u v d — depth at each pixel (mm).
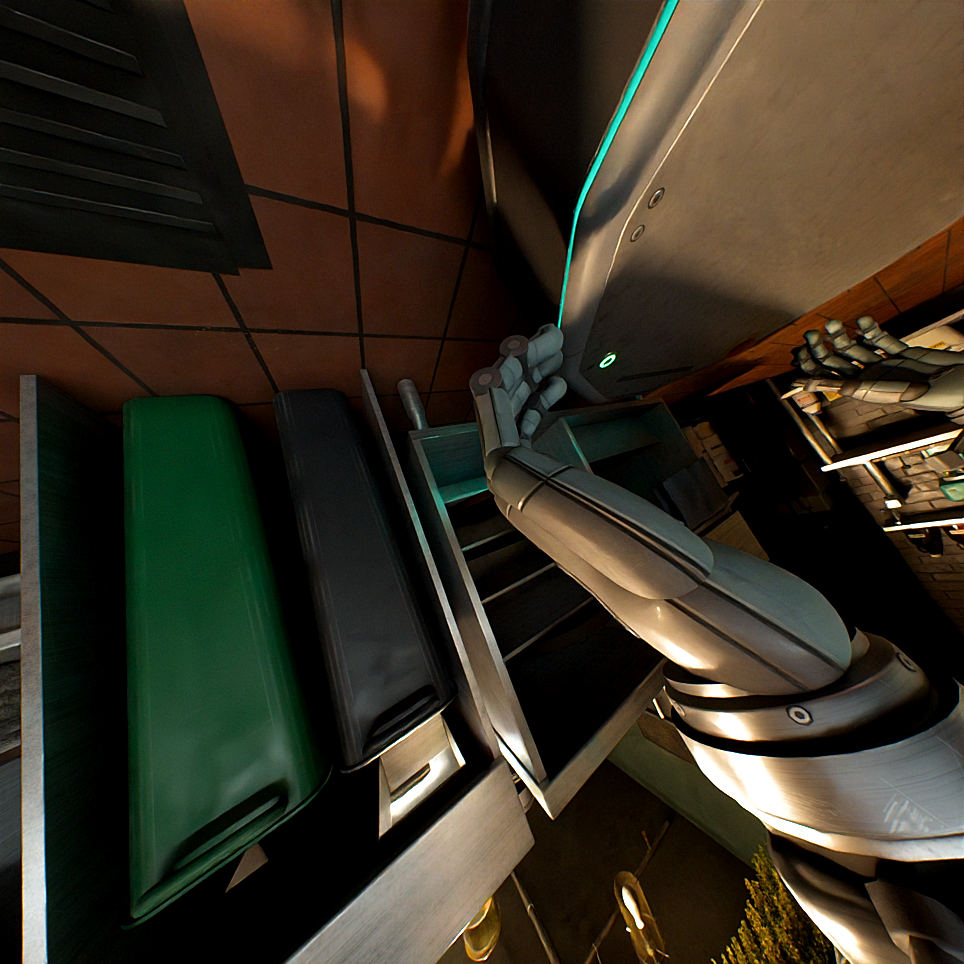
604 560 77
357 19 184
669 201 141
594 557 79
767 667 59
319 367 435
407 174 265
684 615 67
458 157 267
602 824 2576
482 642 402
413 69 211
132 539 310
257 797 269
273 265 291
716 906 1850
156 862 234
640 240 157
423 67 212
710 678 71
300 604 427
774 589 62
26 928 191
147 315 290
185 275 272
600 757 375
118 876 242
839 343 424
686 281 209
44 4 146
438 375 566
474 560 765
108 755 262
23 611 239
